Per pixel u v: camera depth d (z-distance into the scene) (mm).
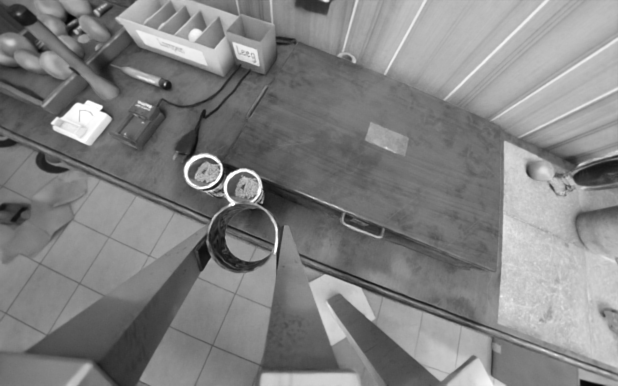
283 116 321
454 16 322
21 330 900
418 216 295
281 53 455
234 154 291
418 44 384
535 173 412
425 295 326
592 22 259
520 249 372
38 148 329
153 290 73
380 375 434
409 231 286
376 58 444
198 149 358
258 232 327
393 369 434
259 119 314
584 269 376
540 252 376
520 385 937
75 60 296
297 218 341
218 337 1005
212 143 365
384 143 327
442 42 364
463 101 455
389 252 341
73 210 1102
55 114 342
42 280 977
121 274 1037
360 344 582
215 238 122
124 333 58
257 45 362
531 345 321
